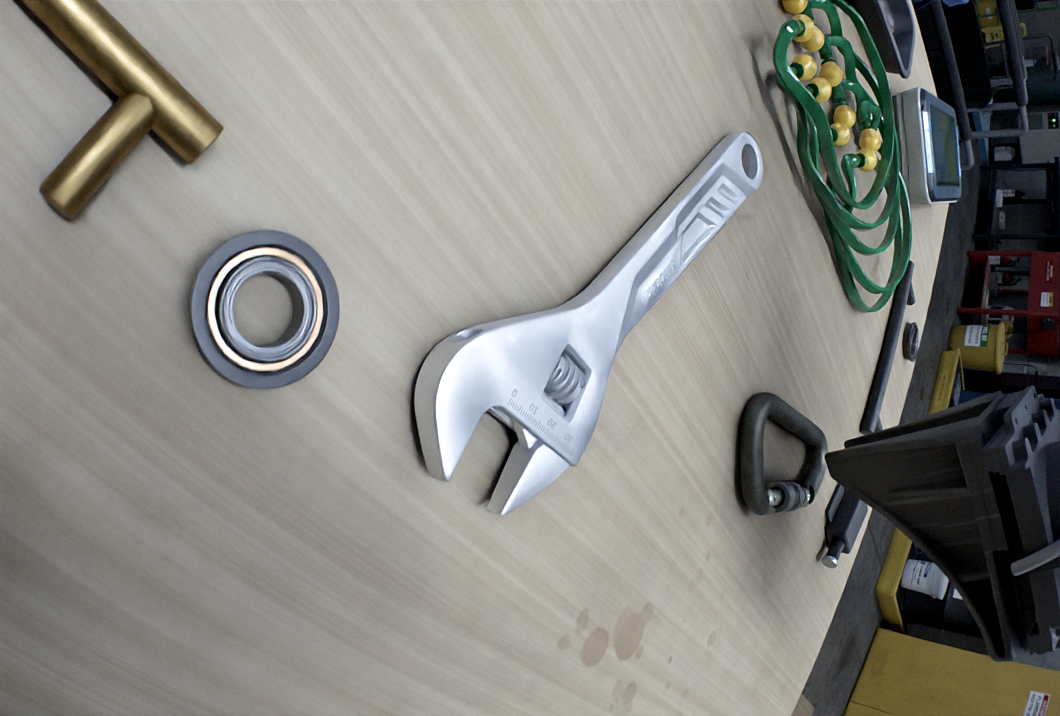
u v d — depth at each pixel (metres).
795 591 0.358
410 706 0.167
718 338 0.269
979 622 0.204
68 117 0.102
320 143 0.142
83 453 0.109
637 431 0.232
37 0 0.088
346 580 0.153
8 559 0.097
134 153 0.113
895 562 3.598
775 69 0.276
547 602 0.205
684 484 0.258
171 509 0.122
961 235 4.918
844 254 0.351
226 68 0.124
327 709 0.149
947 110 0.488
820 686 3.037
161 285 0.119
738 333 0.281
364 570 0.156
